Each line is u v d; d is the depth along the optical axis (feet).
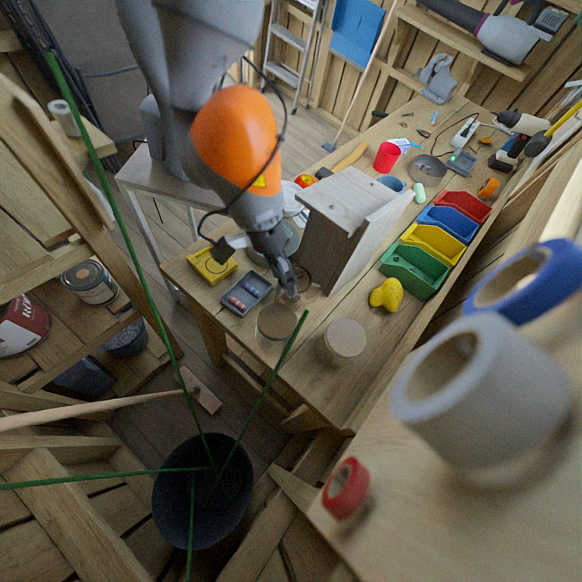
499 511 0.589
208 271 2.339
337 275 2.218
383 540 0.824
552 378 0.589
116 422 4.284
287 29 8.402
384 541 0.818
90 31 4.811
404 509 0.838
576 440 0.562
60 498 2.295
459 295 3.084
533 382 0.573
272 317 1.907
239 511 3.097
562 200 1.833
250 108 1.225
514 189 3.230
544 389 0.571
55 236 1.987
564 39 5.486
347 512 0.945
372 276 2.726
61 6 4.459
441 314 3.187
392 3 6.573
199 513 3.736
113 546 2.220
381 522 0.889
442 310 3.242
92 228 1.985
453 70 6.591
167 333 3.894
